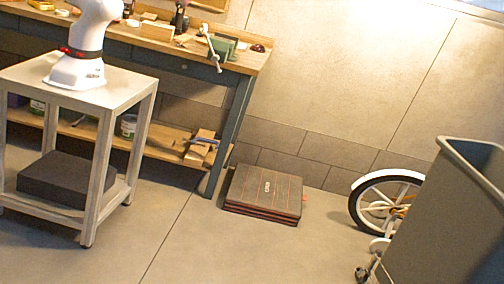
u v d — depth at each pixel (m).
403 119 2.581
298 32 2.428
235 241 2.248
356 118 2.614
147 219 2.245
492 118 2.514
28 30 2.174
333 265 2.259
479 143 1.837
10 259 1.837
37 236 1.984
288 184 2.676
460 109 2.513
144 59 2.168
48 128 2.165
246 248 2.221
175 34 2.289
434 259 1.727
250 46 2.410
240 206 2.426
